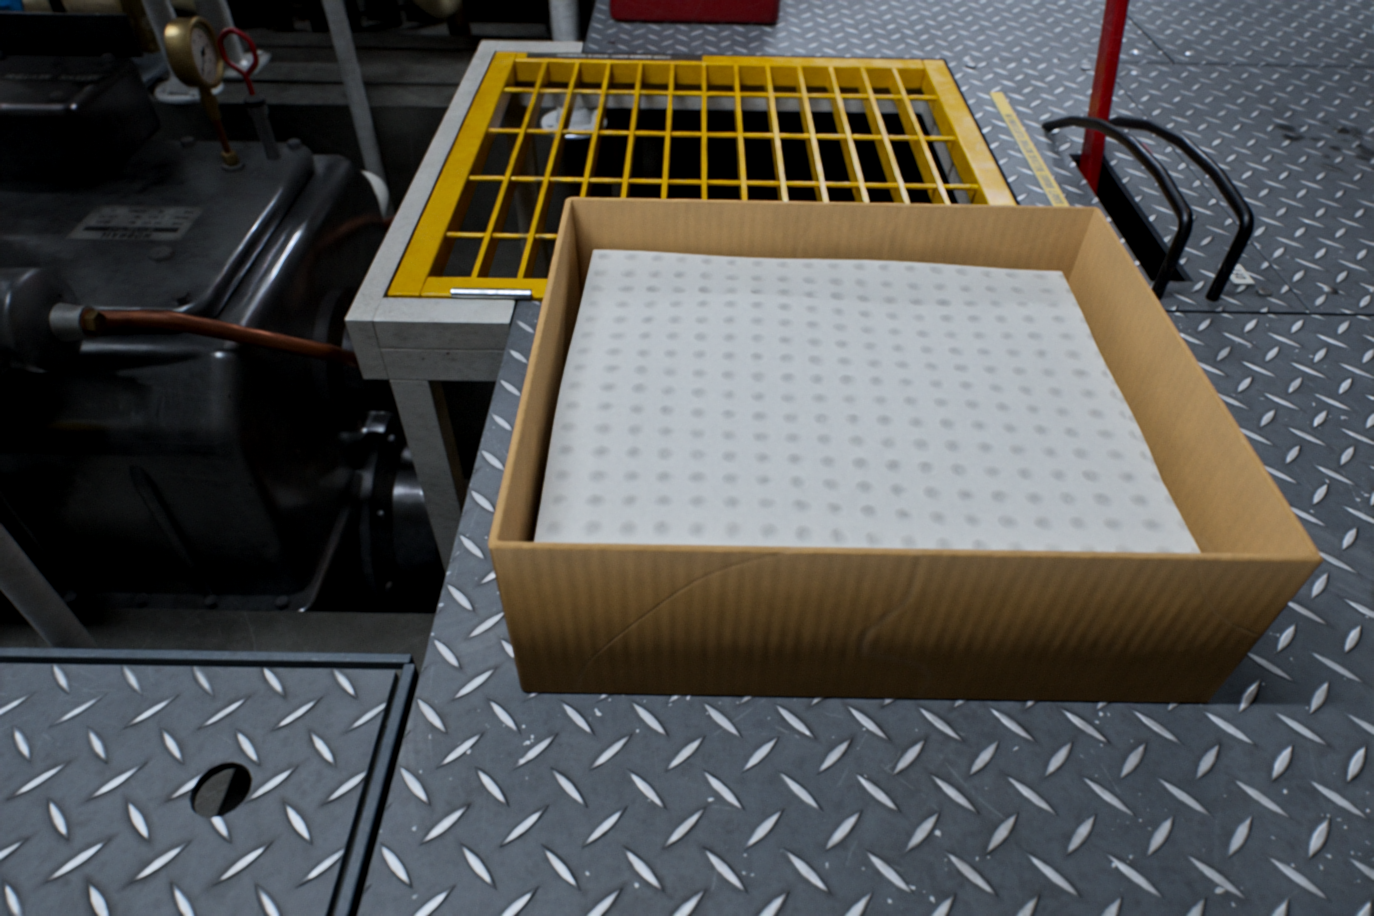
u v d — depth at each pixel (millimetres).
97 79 930
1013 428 457
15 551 606
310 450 940
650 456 438
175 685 429
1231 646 395
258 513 851
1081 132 886
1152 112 925
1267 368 619
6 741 407
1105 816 389
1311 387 604
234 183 940
